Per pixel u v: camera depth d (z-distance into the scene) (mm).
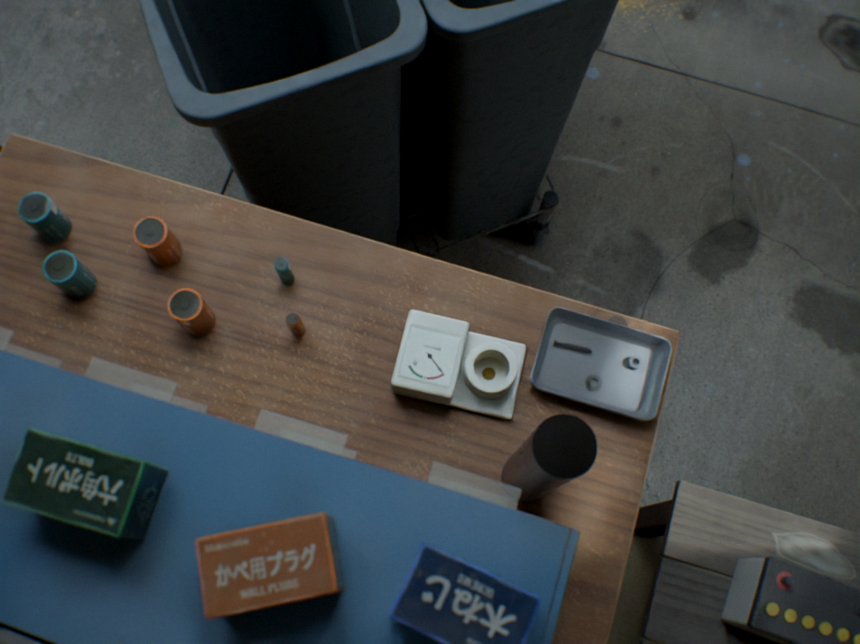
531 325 905
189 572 541
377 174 1217
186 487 556
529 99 1169
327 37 1501
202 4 1421
